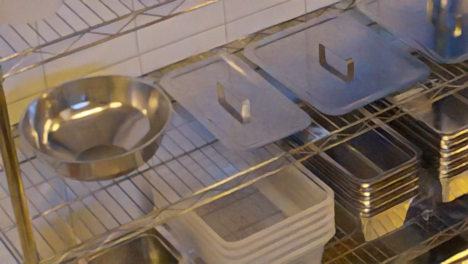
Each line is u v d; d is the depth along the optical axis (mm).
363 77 2365
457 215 3002
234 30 2472
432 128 2526
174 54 2397
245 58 2527
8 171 1775
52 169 1993
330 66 2396
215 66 2385
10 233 2319
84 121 2162
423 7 2604
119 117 2174
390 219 2527
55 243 2406
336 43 2470
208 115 2243
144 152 2009
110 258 2213
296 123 2229
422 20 2557
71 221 2409
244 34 2495
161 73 2362
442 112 2753
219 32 2448
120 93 2173
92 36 2246
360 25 2525
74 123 2153
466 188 2662
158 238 2239
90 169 1969
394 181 2448
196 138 2536
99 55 2276
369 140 2610
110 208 2463
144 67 2361
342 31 2510
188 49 2415
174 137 2494
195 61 2441
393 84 2347
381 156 2590
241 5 2455
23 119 2047
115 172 1994
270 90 2311
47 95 2117
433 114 2745
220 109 2260
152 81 2390
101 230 2473
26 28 2141
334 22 2540
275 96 2295
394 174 2458
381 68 2395
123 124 2168
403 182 2478
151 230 2244
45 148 2085
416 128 2563
